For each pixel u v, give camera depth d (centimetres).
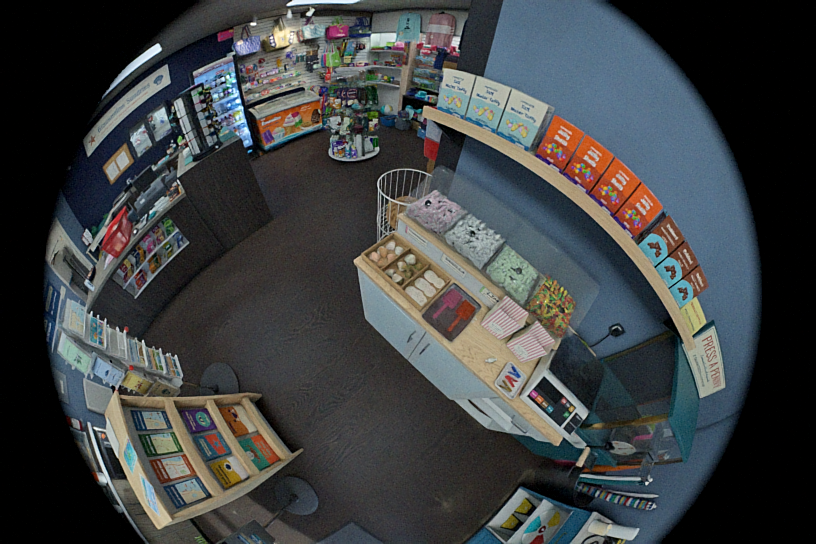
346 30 189.4
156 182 90.0
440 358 97.6
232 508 77.1
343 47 232.9
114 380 29.6
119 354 35.3
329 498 103.0
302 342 157.0
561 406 64.6
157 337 130.9
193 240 143.2
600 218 39.7
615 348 72.3
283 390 137.6
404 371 155.5
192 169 103.0
